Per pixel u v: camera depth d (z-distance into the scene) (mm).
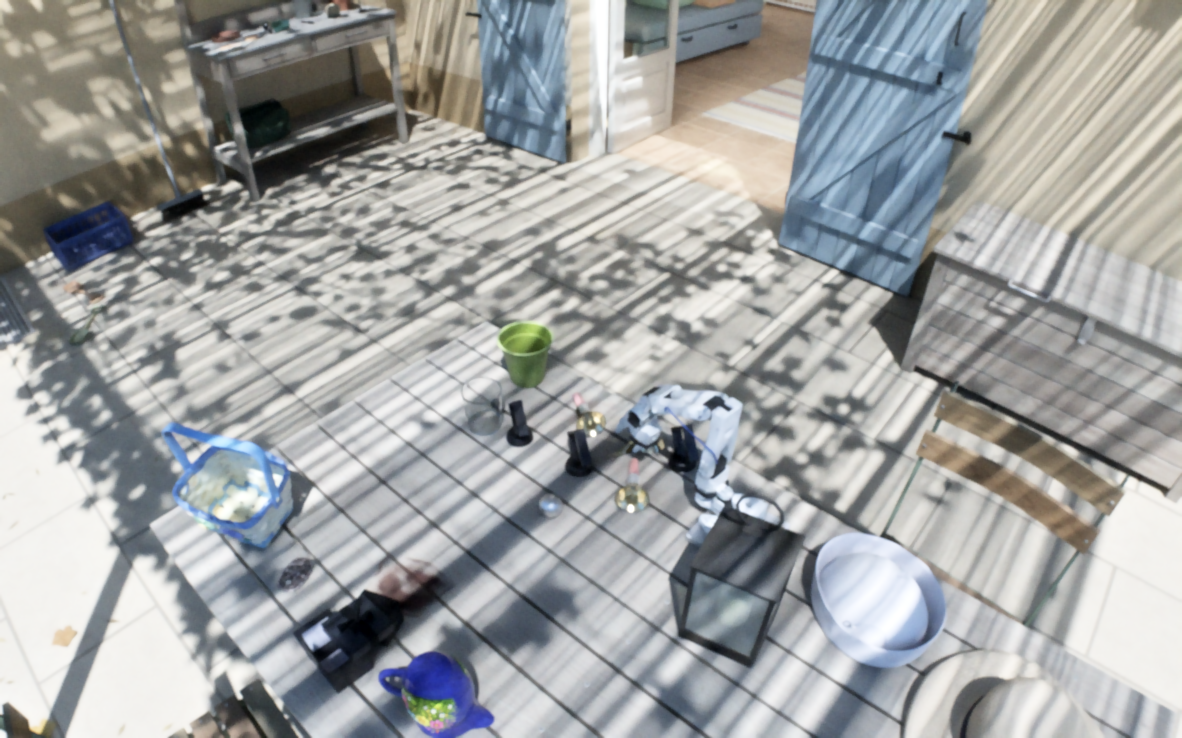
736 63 6095
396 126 4847
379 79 4774
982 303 2438
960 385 2652
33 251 3511
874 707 1013
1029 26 2329
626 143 4473
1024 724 868
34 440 2452
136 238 3674
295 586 1164
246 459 1268
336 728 981
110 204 3649
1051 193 2570
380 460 1405
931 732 952
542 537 1265
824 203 3253
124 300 3194
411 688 920
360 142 4635
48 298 3222
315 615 1130
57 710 1652
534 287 3244
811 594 1156
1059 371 2341
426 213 3814
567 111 4125
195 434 1127
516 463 1403
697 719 1002
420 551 1237
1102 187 2419
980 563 2069
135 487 2293
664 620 1135
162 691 1730
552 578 1198
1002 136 2602
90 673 1749
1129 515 2186
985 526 2180
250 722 1254
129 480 2316
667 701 1025
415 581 1188
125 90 3539
